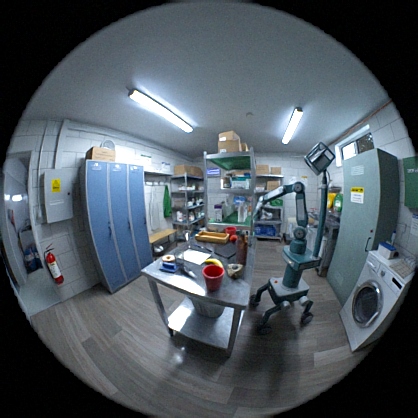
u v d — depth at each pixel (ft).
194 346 2.385
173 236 10.741
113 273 4.185
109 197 4.186
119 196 4.648
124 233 4.937
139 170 5.556
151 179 8.072
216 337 2.239
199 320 2.812
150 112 4.234
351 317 1.417
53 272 2.002
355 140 3.315
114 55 0.867
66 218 2.987
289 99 3.143
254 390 0.794
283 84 2.442
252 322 3.191
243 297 1.598
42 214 2.006
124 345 1.862
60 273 2.345
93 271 4.213
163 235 8.417
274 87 2.718
